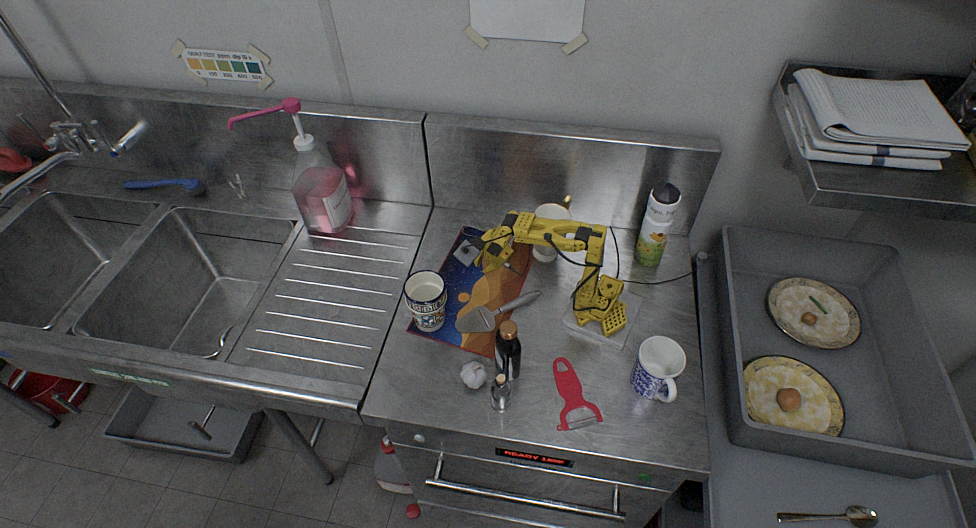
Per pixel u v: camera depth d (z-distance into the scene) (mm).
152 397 1944
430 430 949
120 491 1741
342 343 1056
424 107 1156
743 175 1135
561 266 1178
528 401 962
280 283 1165
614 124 1100
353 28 1042
